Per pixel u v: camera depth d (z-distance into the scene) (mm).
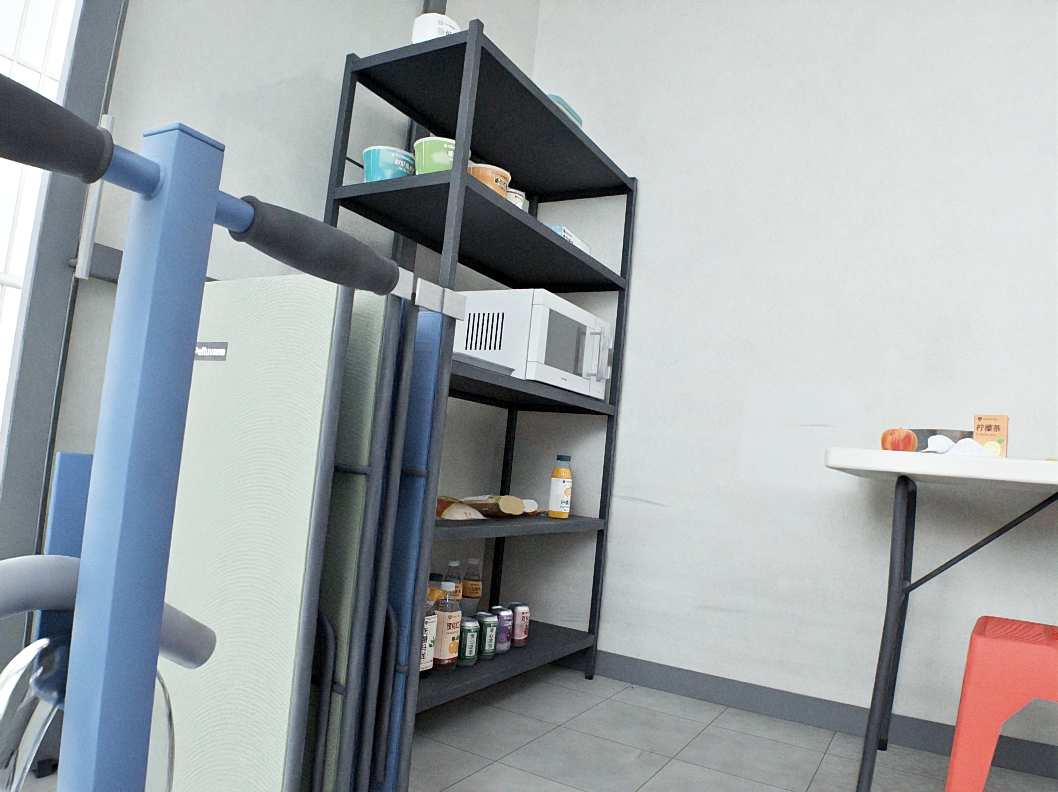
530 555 2493
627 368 2398
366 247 490
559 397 2001
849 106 2139
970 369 1903
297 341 1043
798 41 2239
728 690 2111
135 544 347
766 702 2055
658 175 2425
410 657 1176
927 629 1880
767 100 2267
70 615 384
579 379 2162
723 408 2224
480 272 2335
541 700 2015
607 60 2576
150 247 354
